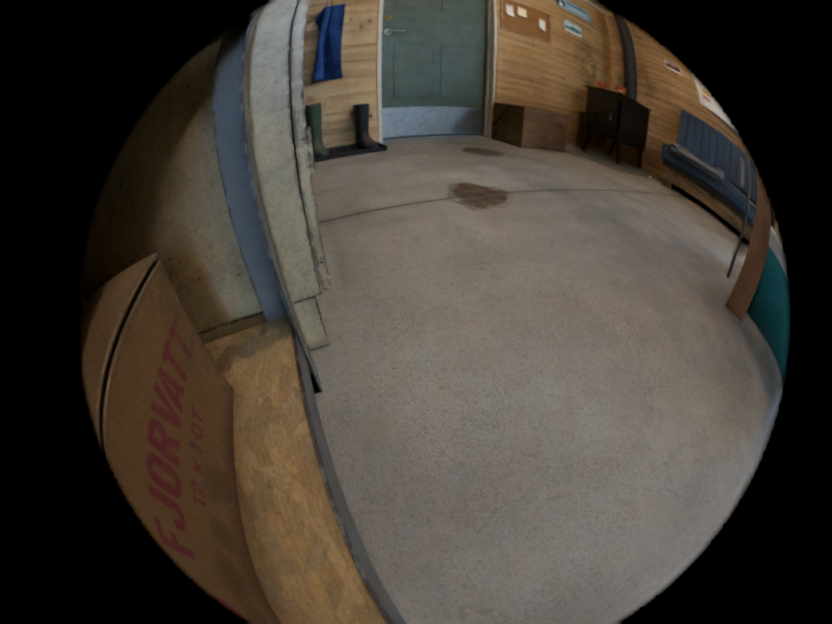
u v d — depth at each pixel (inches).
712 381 15.50
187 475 4.68
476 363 17.73
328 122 66.15
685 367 16.85
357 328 19.78
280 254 13.53
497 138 85.83
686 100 52.66
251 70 7.06
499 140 85.37
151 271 5.83
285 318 13.43
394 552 9.73
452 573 9.01
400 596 8.07
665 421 13.80
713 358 17.25
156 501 2.75
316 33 44.71
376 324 20.09
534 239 30.11
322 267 15.23
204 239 10.93
